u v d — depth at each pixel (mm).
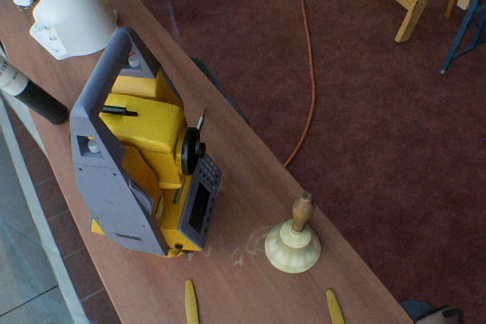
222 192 653
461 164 1896
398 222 1749
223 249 599
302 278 568
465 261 1628
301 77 2267
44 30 884
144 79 430
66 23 798
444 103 2115
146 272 584
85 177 386
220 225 621
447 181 1848
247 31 2514
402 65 2288
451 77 2221
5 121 2013
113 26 876
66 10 777
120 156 368
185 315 547
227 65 2350
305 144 2009
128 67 425
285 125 2082
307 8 2621
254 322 538
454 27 2469
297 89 2217
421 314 816
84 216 641
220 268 583
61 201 1736
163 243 503
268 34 2488
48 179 1803
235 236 609
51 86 811
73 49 845
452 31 2447
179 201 502
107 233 489
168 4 2722
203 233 528
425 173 1879
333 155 1964
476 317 1496
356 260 578
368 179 1879
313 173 1913
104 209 429
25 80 649
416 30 2460
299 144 1992
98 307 1473
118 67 369
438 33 2439
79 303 1480
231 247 600
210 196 553
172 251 551
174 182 457
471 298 1540
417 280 1600
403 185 1851
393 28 2477
